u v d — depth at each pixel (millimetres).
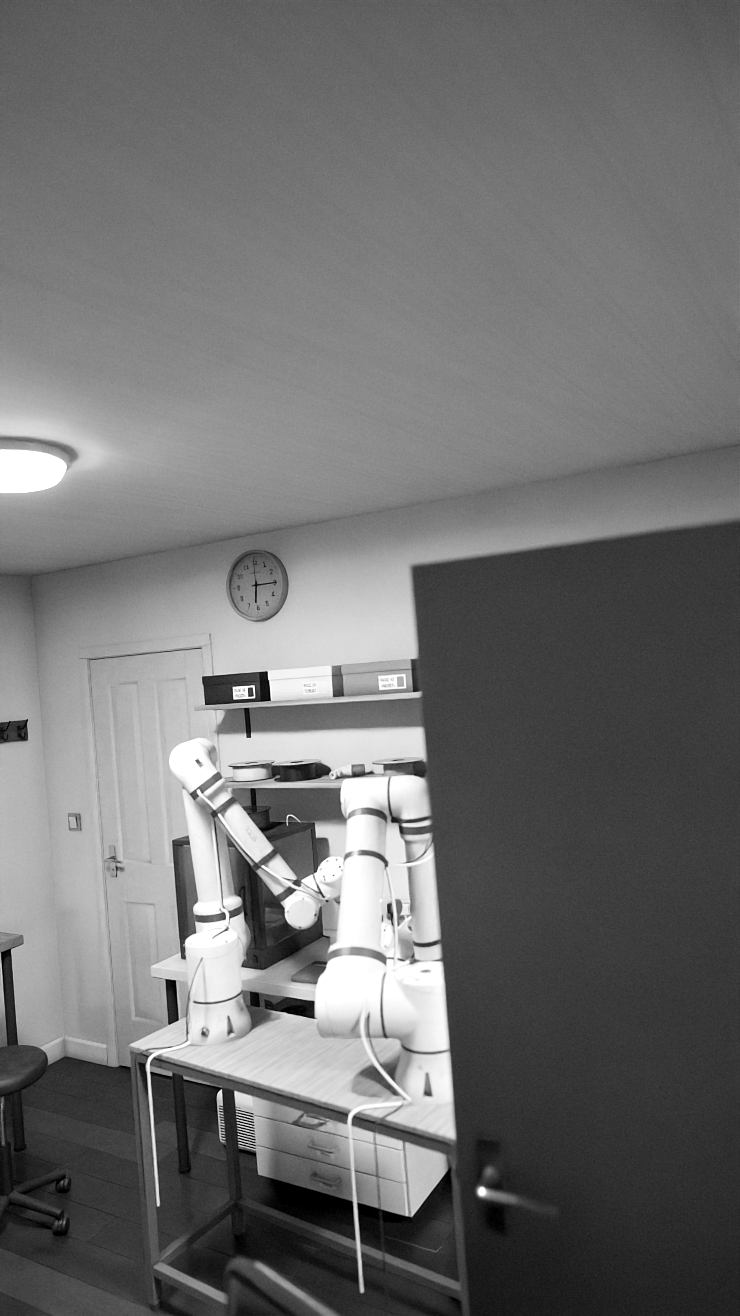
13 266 1245
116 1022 4181
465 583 1344
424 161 1065
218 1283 2613
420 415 2131
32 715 4345
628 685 1231
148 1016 4086
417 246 1278
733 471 2720
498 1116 1341
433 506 3248
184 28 820
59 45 829
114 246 1211
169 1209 3003
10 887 4163
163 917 4006
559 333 1664
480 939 1348
